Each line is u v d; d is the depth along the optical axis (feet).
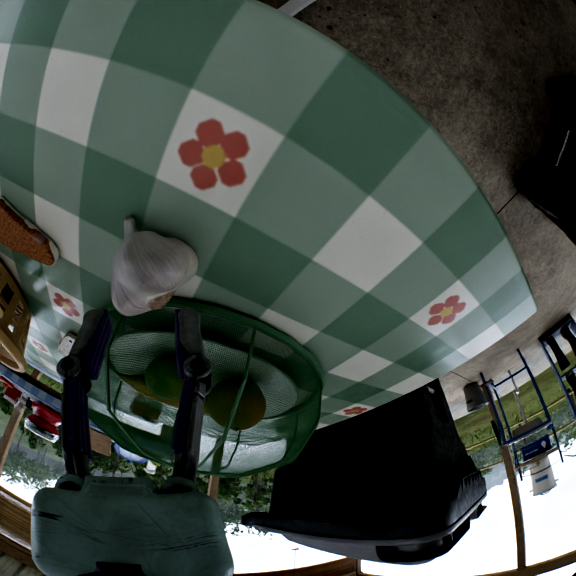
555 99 1.193
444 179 0.397
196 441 0.222
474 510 1.446
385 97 0.311
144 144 0.383
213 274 0.609
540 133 1.650
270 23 0.237
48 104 0.281
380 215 0.472
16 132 0.300
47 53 0.194
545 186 1.809
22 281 0.681
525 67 1.122
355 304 0.658
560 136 1.416
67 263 0.603
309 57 0.278
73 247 0.559
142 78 0.291
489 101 1.658
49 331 0.936
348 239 0.519
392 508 1.446
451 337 0.758
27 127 0.302
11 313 0.617
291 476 2.586
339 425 2.573
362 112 0.336
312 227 0.505
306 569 5.465
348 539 1.388
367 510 1.598
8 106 0.243
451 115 1.931
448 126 2.033
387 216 0.472
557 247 2.792
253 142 0.389
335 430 2.570
